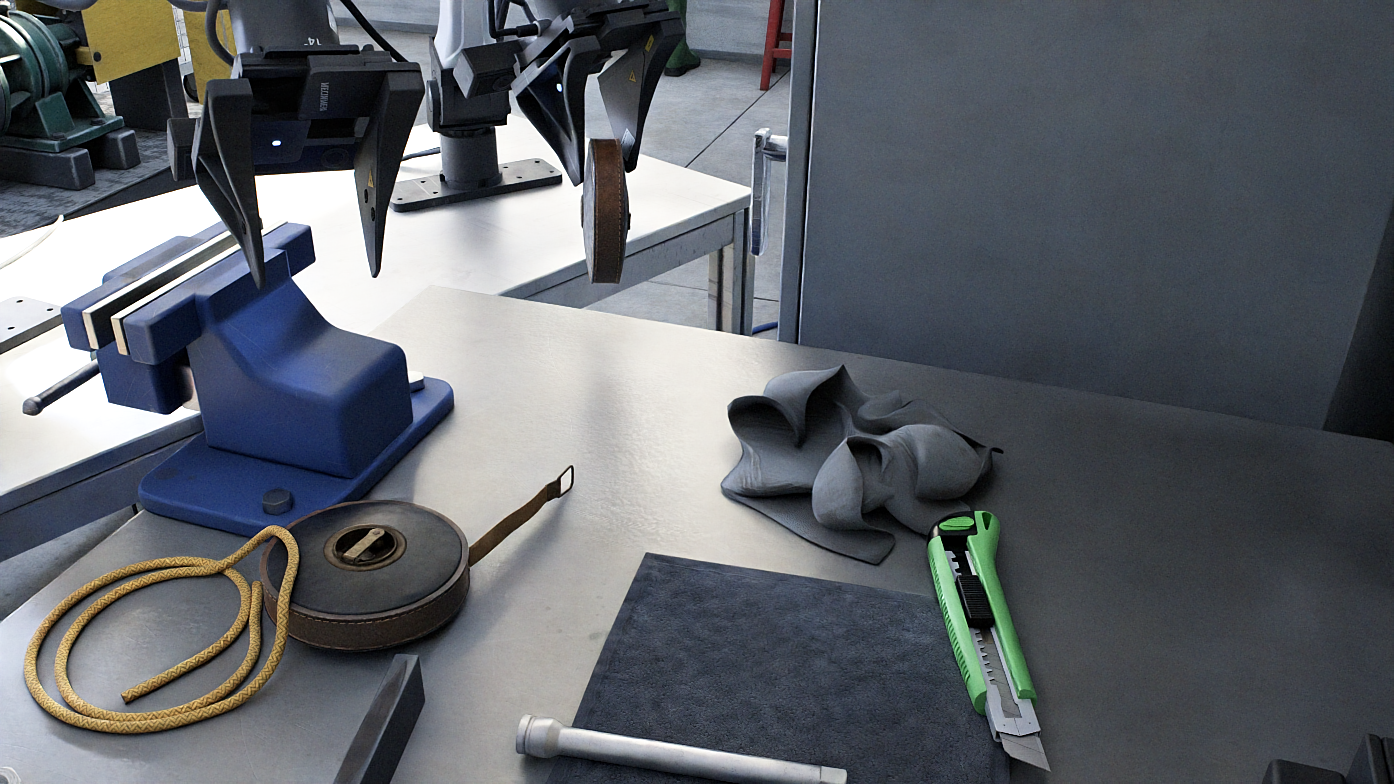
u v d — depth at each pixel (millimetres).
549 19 821
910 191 932
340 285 1094
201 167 661
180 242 752
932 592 652
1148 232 887
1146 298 911
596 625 625
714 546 686
